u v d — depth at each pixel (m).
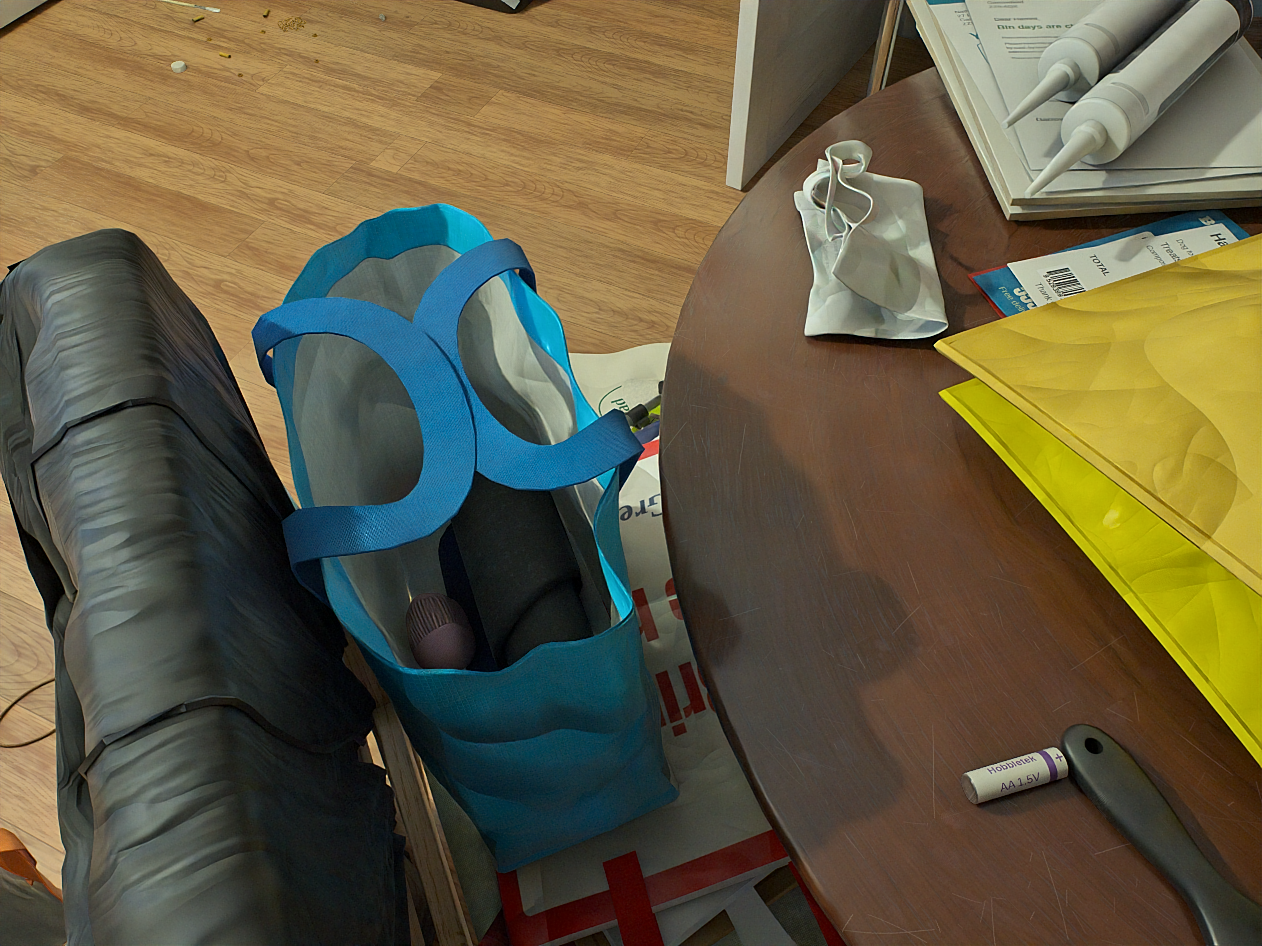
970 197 0.784
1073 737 0.498
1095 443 0.506
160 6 2.467
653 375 1.653
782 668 0.537
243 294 1.828
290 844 0.339
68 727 0.547
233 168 2.063
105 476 0.400
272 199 1.999
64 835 0.538
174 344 0.480
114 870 0.310
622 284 1.837
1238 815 0.488
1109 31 0.778
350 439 0.685
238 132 2.141
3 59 2.319
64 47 2.351
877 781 0.498
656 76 2.265
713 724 0.733
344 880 0.364
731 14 2.429
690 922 0.676
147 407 0.422
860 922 0.459
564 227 1.940
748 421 0.644
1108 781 0.483
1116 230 0.758
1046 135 0.778
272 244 1.914
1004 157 0.769
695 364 0.676
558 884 0.691
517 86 2.244
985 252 0.744
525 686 0.453
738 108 1.864
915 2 0.945
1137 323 0.553
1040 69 0.799
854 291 0.662
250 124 2.159
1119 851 0.477
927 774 0.501
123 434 0.412
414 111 2.186
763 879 0.712
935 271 0.727
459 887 1.187
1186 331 0.520
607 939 0.694
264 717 0.370
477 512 0.692
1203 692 0.499
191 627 0.357
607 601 0.791
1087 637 0.547
